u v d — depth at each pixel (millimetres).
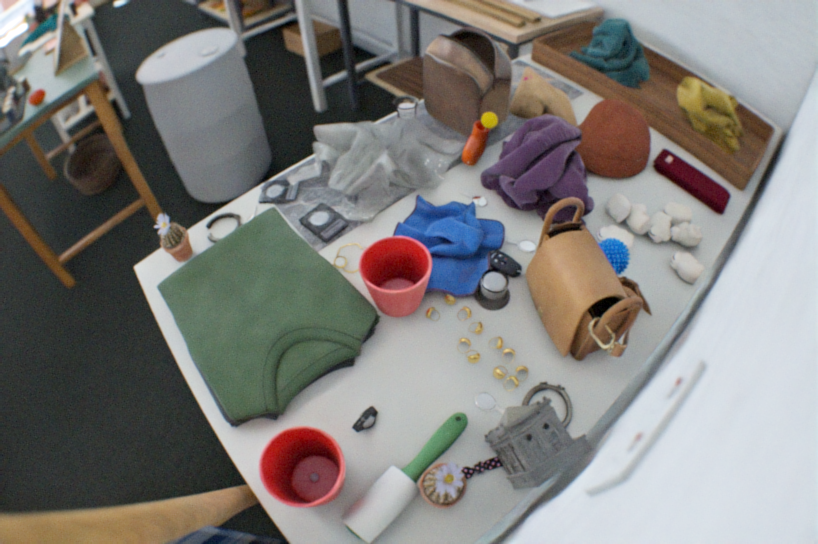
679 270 739
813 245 175
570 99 1088
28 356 1587
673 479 161
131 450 1362
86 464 1313
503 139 990
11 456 1289
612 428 590
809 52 822
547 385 644
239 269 763
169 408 1464
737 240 861
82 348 1614
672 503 138
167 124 1642
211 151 1786
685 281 745
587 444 492
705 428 175
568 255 623
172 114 1594
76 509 1201
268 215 822
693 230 760
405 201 884
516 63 1204
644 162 890
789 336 140
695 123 973
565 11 1350
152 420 1435
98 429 1402
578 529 241
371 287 657
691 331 574
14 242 2049
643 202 865
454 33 904
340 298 716
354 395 659
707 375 260
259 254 776
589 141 888
